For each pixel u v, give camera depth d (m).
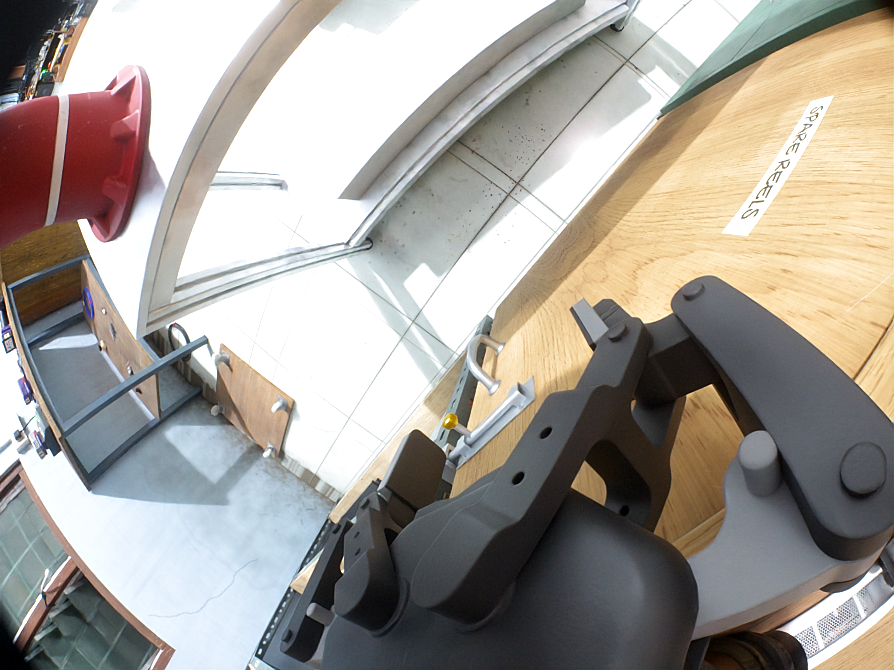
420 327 0.940
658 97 0.567
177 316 0.291
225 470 1.110
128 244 0.180
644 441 0.054
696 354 0.054
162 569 0.608
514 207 0.763
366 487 1.113
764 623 0.060
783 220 0.098
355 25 0.552
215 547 0.842
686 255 0.170
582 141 0.663
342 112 0.486
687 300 0.053
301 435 1.227
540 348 0.313
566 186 0.720
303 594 0.075
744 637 0.053
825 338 0.061
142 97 0.107
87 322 0.831
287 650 0.052
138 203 0.161
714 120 0.237
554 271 0.486
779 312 0.085
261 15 0.095
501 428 0.262
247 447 1.275
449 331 0.934
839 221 0.064
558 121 0.649
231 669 0.514
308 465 1.310
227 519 0.965
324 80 0.640
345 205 0.667
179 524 0.787
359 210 0.670
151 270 0.198
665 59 0.506
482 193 0.757
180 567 0.672
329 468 1.290
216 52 0.105
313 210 0.679
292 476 1.347
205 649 0.507
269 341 1.043
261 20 0.098
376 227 0.827
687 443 0.097
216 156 0.180
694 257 0.160
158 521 0.721
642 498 0.054
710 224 0.160
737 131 0.177
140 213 0.165
